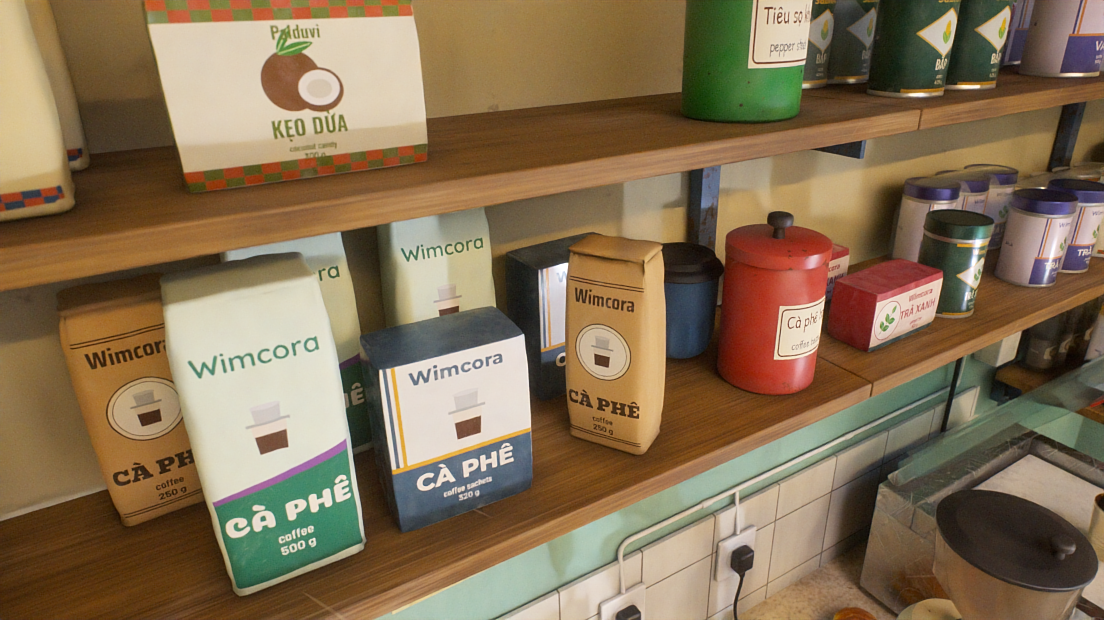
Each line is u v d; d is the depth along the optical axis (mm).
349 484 499
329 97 416
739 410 695
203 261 610
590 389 619
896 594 1232
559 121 608
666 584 1116
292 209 370
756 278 676
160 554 529
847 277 822
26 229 338
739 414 688
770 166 942
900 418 1365
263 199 381
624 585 1049
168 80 371
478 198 425
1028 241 951
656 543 1072
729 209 928
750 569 1235
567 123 597
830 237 1061
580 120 611
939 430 1445
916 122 628
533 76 716
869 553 1266
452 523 553
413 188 401
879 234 1125
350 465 497
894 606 1242
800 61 570
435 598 883
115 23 523
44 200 353
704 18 560
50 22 427
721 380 750
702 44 569
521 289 695
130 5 524
